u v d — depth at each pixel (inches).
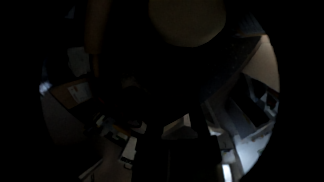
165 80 4.92
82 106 11.77
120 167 16.51
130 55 4.33
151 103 6.79
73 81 4.88
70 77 6.18
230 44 2.20
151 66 4.53
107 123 13.25
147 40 3.52
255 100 22.18
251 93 25.28
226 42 2.26
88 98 9.62
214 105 45.36
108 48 4.23
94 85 8.35
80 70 4.58
